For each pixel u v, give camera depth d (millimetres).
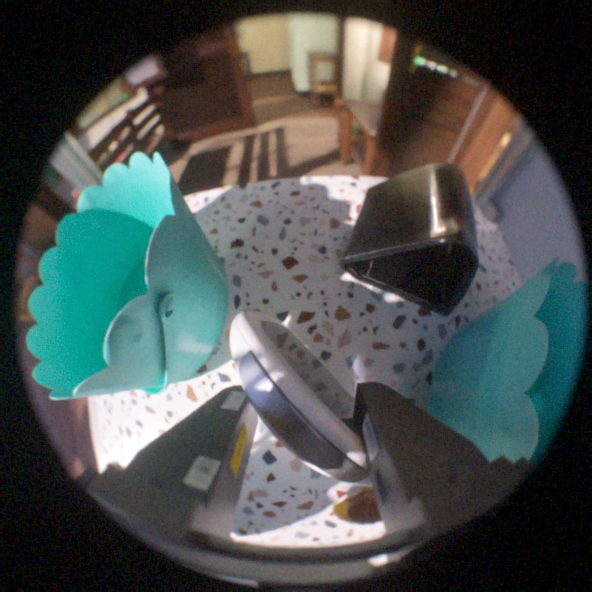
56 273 102
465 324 164
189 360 142
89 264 147
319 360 164
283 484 138
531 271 158
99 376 60
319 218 217
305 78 1742
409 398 157
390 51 660
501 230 208
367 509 100
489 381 82
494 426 62
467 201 107
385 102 444
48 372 63
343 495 131
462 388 108
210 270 143
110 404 159
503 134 375
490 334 101
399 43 209
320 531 115
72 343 109
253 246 210
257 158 1461
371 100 1228
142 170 118
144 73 622
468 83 262
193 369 163
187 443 56
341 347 175
